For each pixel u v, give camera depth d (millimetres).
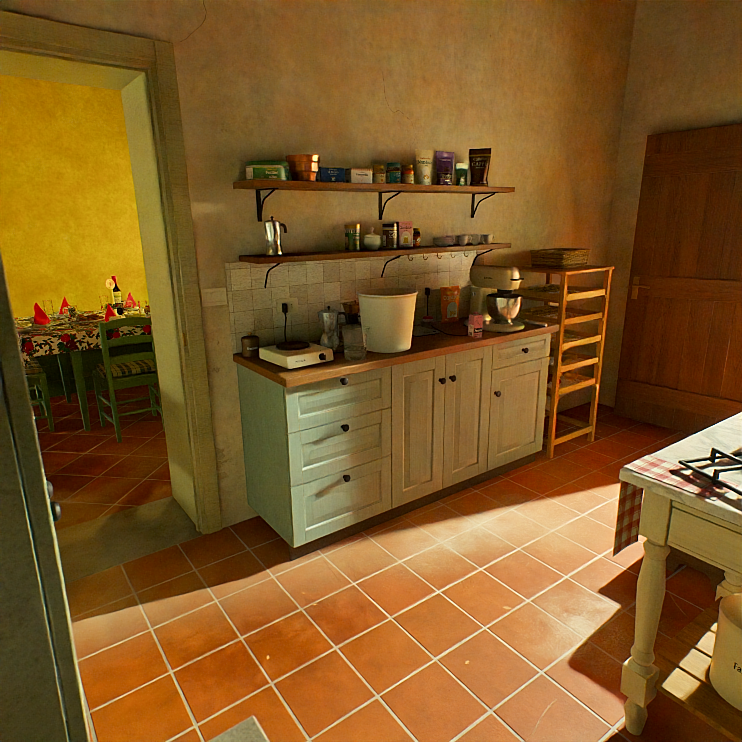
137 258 5541
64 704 622
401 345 2610
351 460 2550
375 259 2995
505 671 1908
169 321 2597
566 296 3294
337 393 2424
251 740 684
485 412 3050
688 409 3869
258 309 2650
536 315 3487
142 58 2147
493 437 3139
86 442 3917
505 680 1872
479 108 3222
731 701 1555
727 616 1540
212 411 2636
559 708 1768
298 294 2761
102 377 3957
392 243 2912
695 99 3648
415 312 3248
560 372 3602
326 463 2467
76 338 3887
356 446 2552
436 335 2972
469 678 1880
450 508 2959
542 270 3344
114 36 2079
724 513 1281
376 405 2569
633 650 1626
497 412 3112
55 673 604
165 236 2381
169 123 2247
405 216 3070
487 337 2904
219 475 2728
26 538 558
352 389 2469
